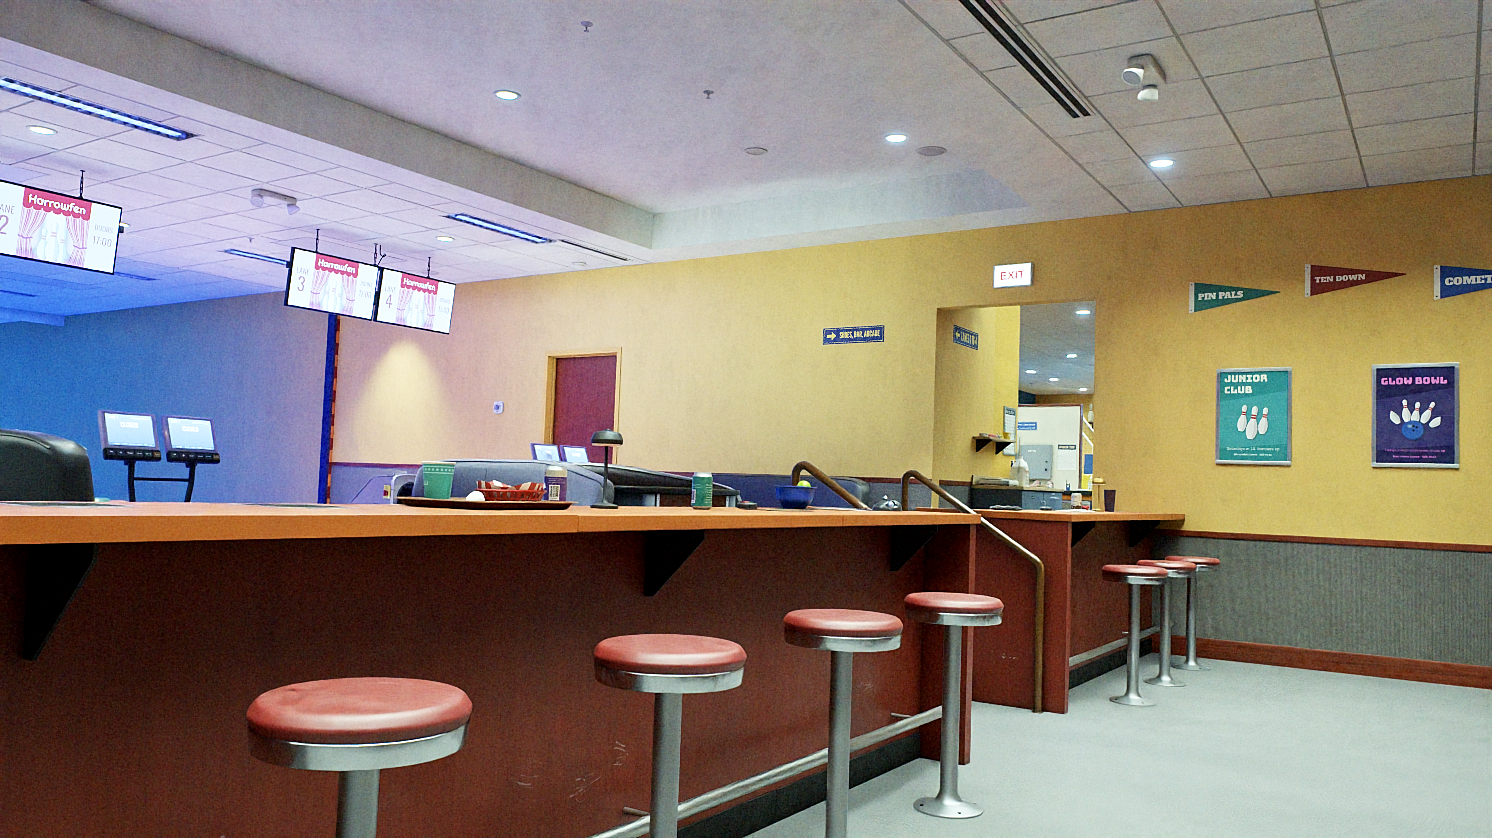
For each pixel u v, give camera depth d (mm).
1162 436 8226
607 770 2947
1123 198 8080
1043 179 7673
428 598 2435
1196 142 6769
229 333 15164
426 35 6420
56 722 1789
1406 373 7376
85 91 6581
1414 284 7391
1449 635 7149
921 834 3596
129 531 1665
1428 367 7308
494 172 8742
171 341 15976
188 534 1742
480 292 12435
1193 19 5052
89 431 17118
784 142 8160
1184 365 8173
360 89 7363
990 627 5932
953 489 9752
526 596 2691
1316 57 5428
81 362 17406
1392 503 7376
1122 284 8466
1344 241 7641
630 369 11137
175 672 1955
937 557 4658
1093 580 6875
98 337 17162
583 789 2866
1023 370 17968
